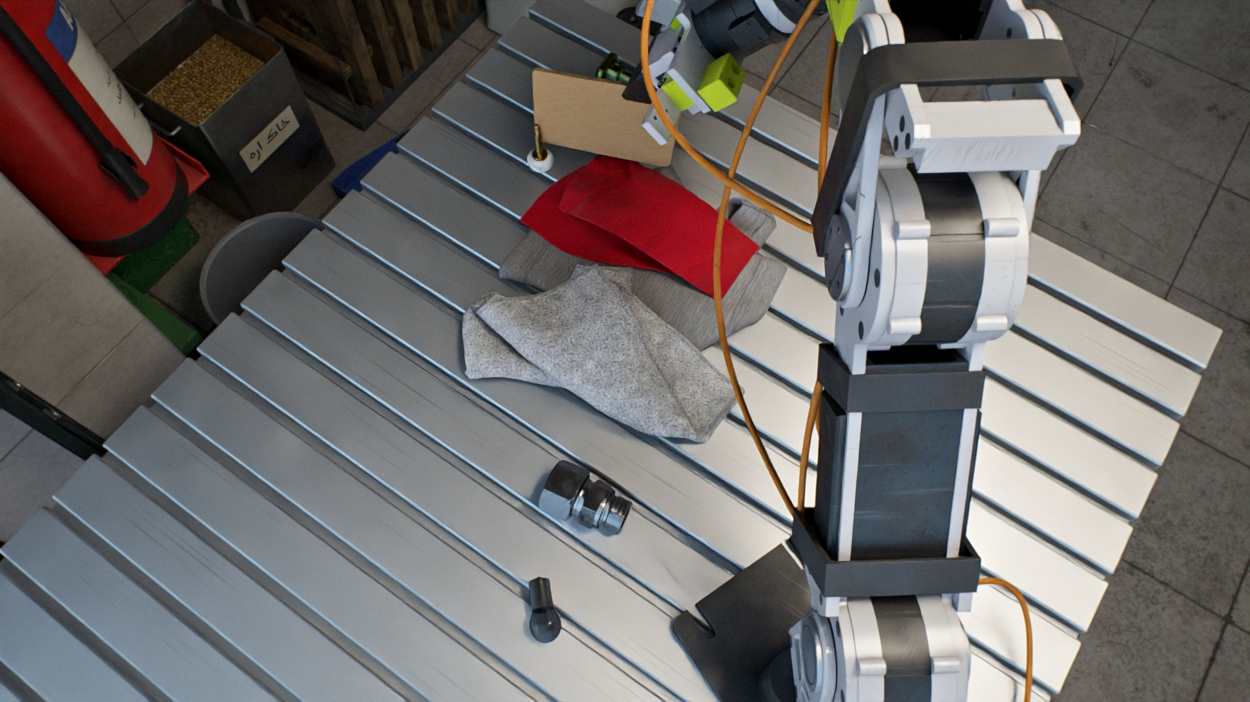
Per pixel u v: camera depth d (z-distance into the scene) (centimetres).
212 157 160.3
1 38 81.0
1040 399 73.8
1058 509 69.7
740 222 77.6
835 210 42.8
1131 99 198.4
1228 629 151.0
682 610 66.6
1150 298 77.5
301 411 73.0
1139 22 208.0
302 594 66.9
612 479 70.6
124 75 160.4
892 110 37.1
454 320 76.5
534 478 70.7
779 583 66.2
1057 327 76.3
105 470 70.9
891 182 40.1
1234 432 165.7
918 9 44.9
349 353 75.2
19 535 68.7
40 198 98.5
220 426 72.4
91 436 96.8
